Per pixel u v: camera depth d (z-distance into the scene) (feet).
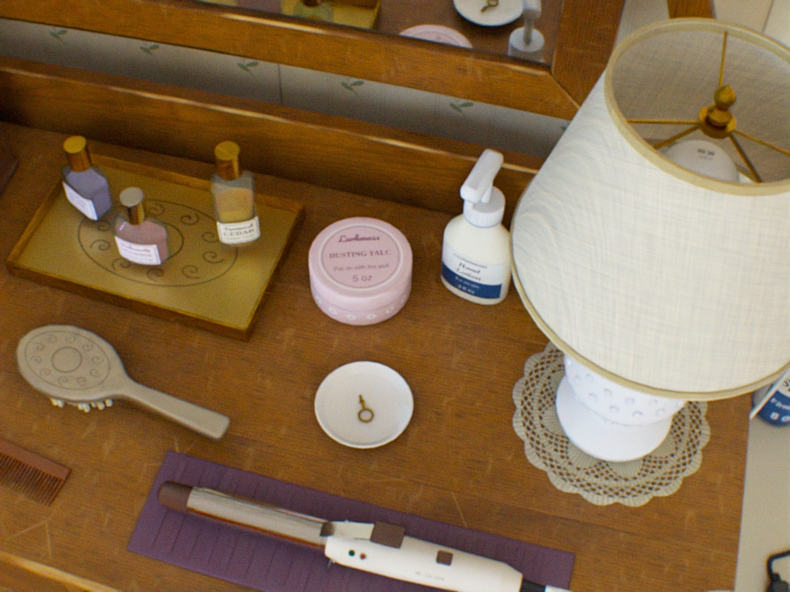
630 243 1.914
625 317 1.997
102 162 3.372
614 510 2.672
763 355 2.025
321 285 2.954
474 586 2.422
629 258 1.930
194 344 2.984
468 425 2.830
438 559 2.422
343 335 3.010
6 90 3.400
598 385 2.506
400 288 2.976
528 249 2.193
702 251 1.850
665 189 1.817
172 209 3.267
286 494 2.683
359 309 2.964
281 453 2.771
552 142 3.327
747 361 2.019
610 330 2.033
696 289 1.901
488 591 2.420
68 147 3.024
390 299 2.973
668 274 1.901
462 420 2.839
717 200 1.782
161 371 2.926
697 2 2.416
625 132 1.841
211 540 2.595
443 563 2.419
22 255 3.148
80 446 2.772
